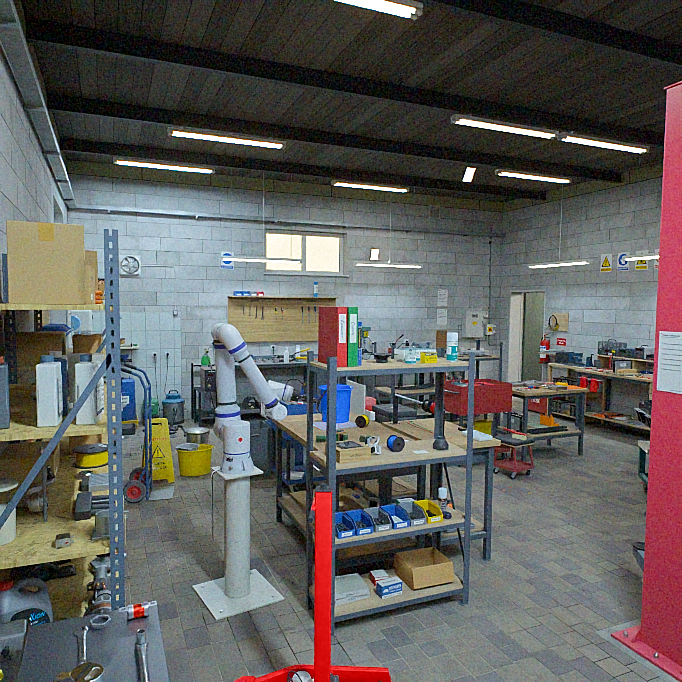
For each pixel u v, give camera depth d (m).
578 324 8.798
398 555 3.403
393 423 4.270
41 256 1.758
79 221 7.669
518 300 10.337
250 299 8.634
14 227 1.721
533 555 3.928
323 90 4.647
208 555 3.884
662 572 2.782
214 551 3.948
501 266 10.500
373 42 4.083
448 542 3.709
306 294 9.025
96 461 2.714
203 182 8.276
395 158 7.331
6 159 2.958
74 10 3.668
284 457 5.391
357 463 2.957
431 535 3.725
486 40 4.037
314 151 7.032
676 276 2.686
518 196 9.177
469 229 10.159
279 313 8.830
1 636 1.487
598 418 7.747
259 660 2.744
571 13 3.651
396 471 3.537
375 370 2.941
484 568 3.729
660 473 2.783
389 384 9.730
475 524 3.841
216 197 8.366
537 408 9.100
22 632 1.506
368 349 9.526
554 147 6.747
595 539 4.205
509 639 2.935
